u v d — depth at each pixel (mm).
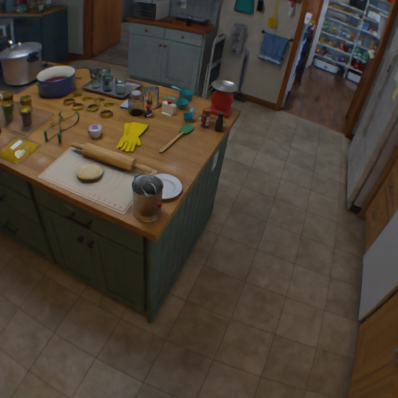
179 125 1701
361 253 2424
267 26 3302
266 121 3708
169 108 1743
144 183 1210
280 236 2457
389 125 2125
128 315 1841
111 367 1584
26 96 1563
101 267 1592
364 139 2704
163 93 1952
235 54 3695
